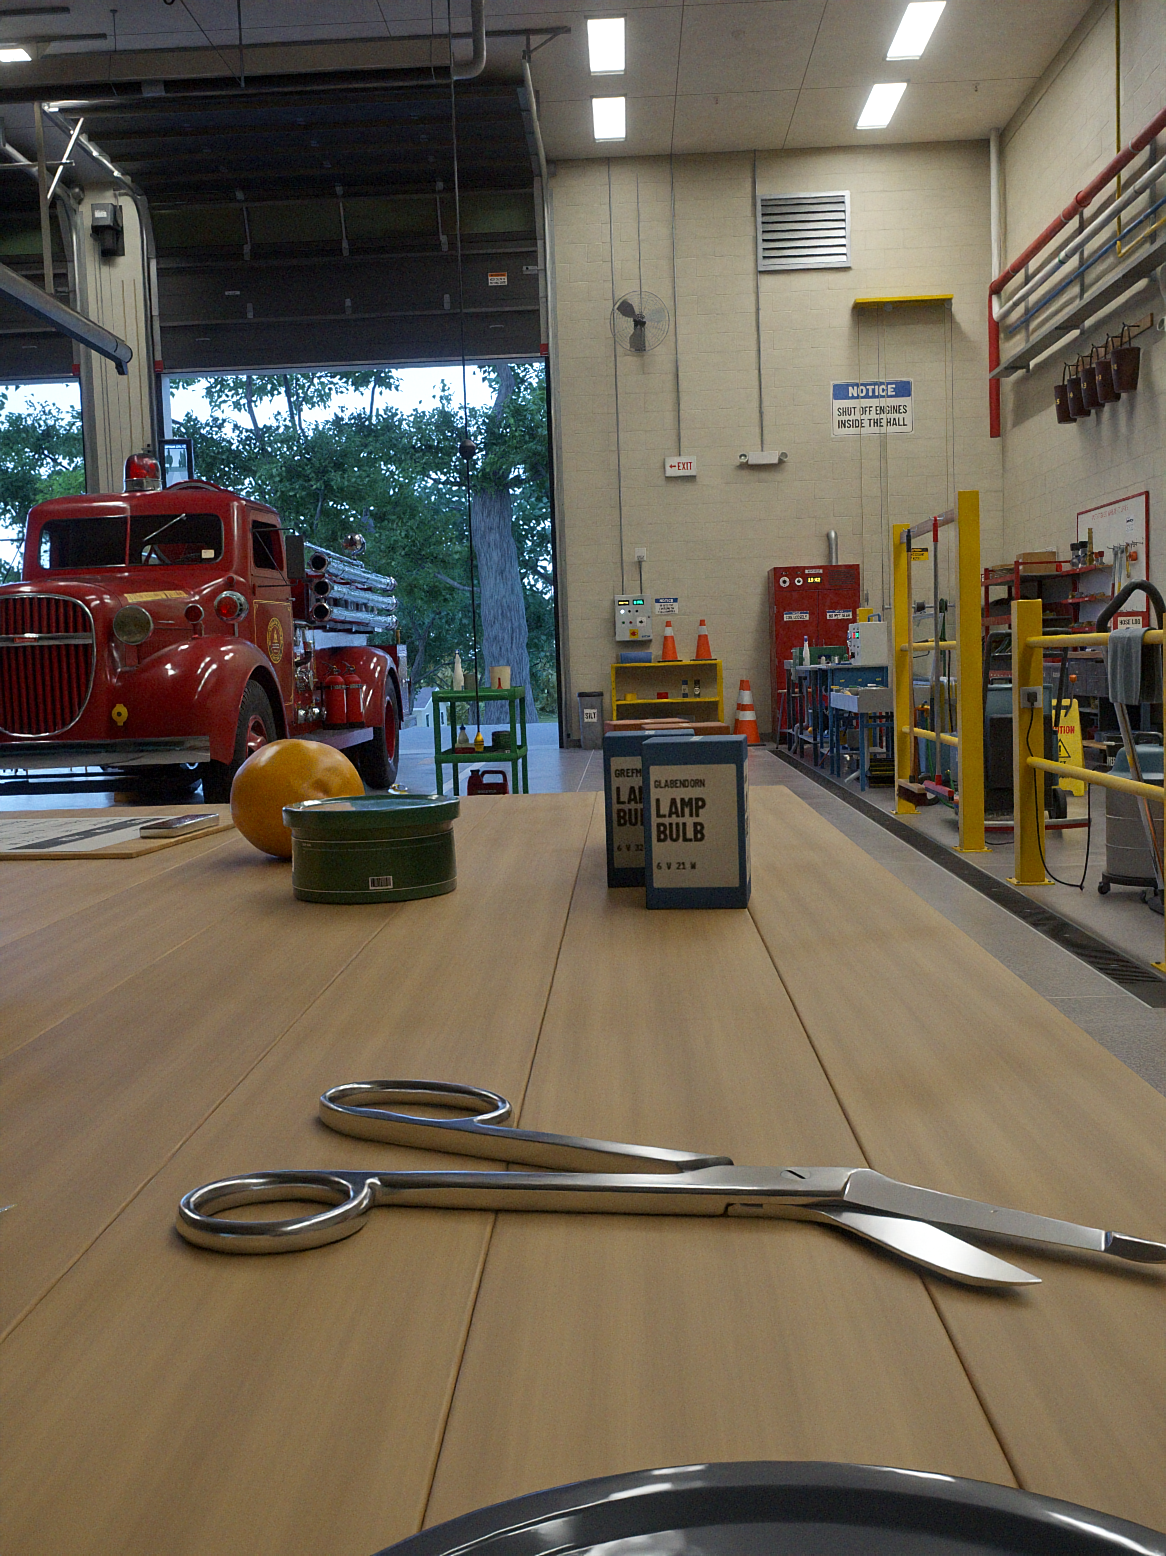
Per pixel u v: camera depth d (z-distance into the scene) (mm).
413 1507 202
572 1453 214
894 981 511
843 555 16556
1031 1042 427
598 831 990
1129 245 12138
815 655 13865
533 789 11567
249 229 16353
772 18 12893
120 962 595
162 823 1026
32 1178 341
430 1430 222
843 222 16253
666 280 16387
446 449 35434
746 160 16258
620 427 16529
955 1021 454
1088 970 4484
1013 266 15008
